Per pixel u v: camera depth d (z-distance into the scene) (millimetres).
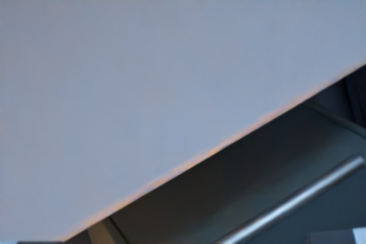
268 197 445
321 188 420
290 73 375
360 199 426
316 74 379
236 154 504
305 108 521
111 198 355
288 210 415
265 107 373
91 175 351
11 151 337
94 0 338
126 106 351
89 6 338
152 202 492
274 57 370
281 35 370
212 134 367
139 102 352
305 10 372
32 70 334
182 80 357
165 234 454
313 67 378
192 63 357
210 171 498
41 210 346
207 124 365
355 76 675
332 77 383
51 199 346
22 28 330
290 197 418
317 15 374
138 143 355
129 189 358
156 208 484
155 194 500
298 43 373
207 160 512
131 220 483
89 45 340
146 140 356
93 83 344
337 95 677
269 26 367
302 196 417
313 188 419
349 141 462
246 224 412
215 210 455
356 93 657
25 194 342
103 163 351
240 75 366
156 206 486
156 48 351
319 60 379
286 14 369
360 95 680
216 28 358
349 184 425
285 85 375
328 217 421
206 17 356
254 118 372
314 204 420
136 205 497
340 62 383
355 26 382
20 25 329
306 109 519
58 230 350
